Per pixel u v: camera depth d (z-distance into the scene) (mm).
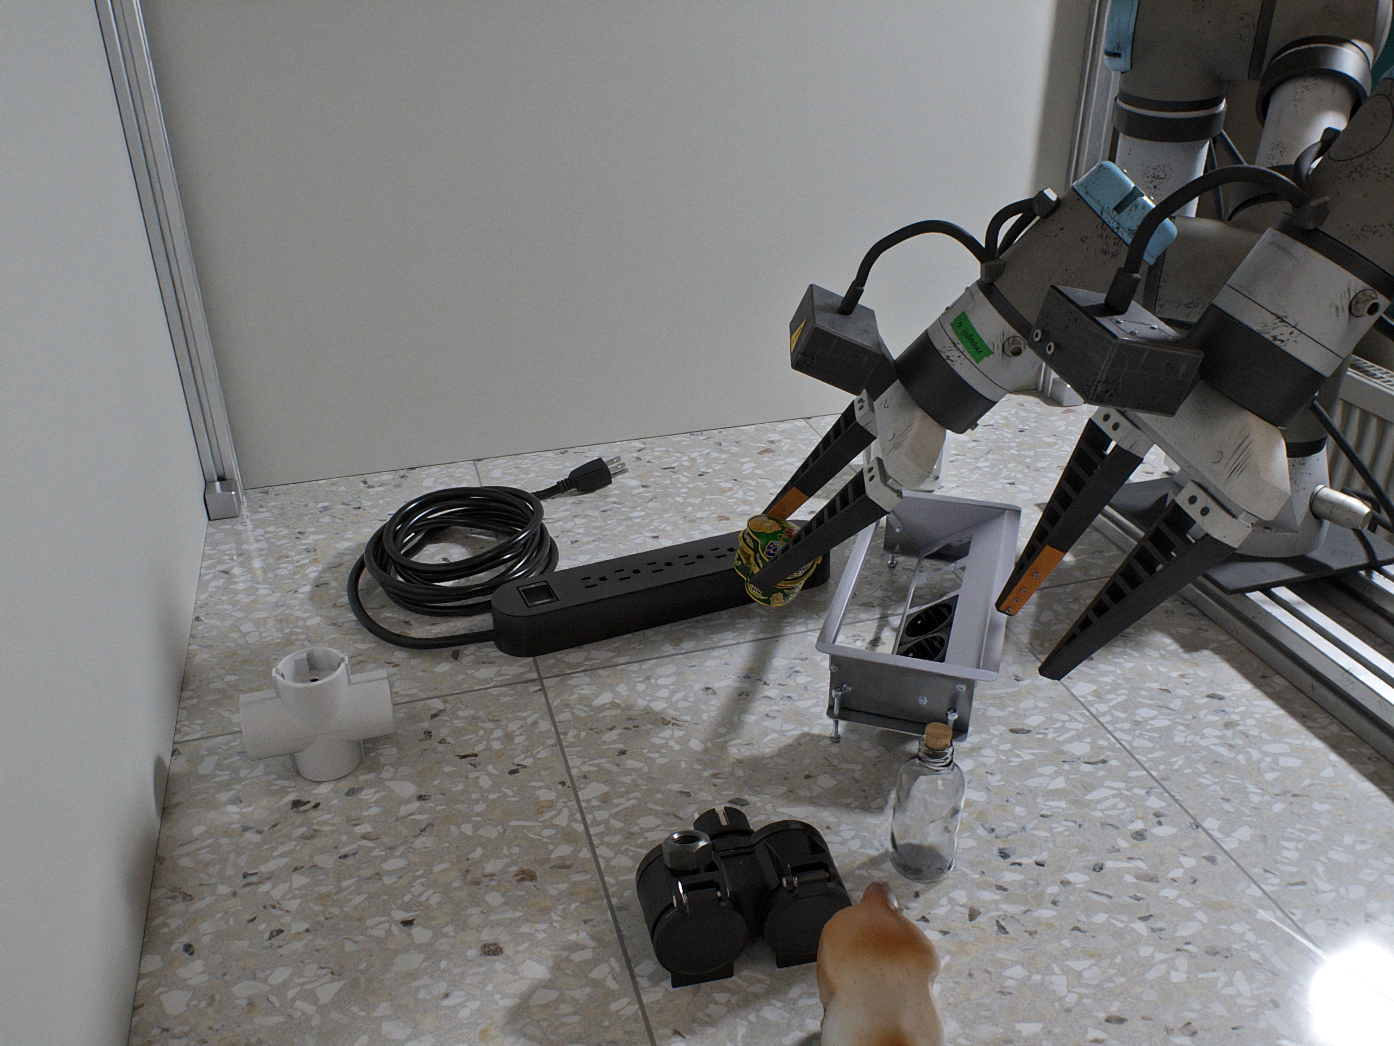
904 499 939
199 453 1054
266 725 709
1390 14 718
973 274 1244
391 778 742
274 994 592
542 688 828
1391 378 1622
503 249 1079
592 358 1158
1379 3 704
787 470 1149
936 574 890
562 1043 567
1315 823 701
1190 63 767
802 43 1070
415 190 1030
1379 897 647
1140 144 817
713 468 1153
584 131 1049
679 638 885
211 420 1049
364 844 689
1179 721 791
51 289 635
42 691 521
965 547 943
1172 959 610
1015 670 846
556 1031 573
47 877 489
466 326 1103
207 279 1012
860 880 663
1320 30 710
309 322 1057
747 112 1086
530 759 759
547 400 1165
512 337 1122
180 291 988
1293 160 683
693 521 1053
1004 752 763
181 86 934
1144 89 790
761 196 1130
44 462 576
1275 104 717
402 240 1047
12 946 438
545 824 705
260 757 718
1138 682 832
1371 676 769
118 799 618
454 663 856
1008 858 678
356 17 949
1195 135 795
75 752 556
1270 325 495
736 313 1182
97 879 559
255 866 673
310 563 987
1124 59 788
